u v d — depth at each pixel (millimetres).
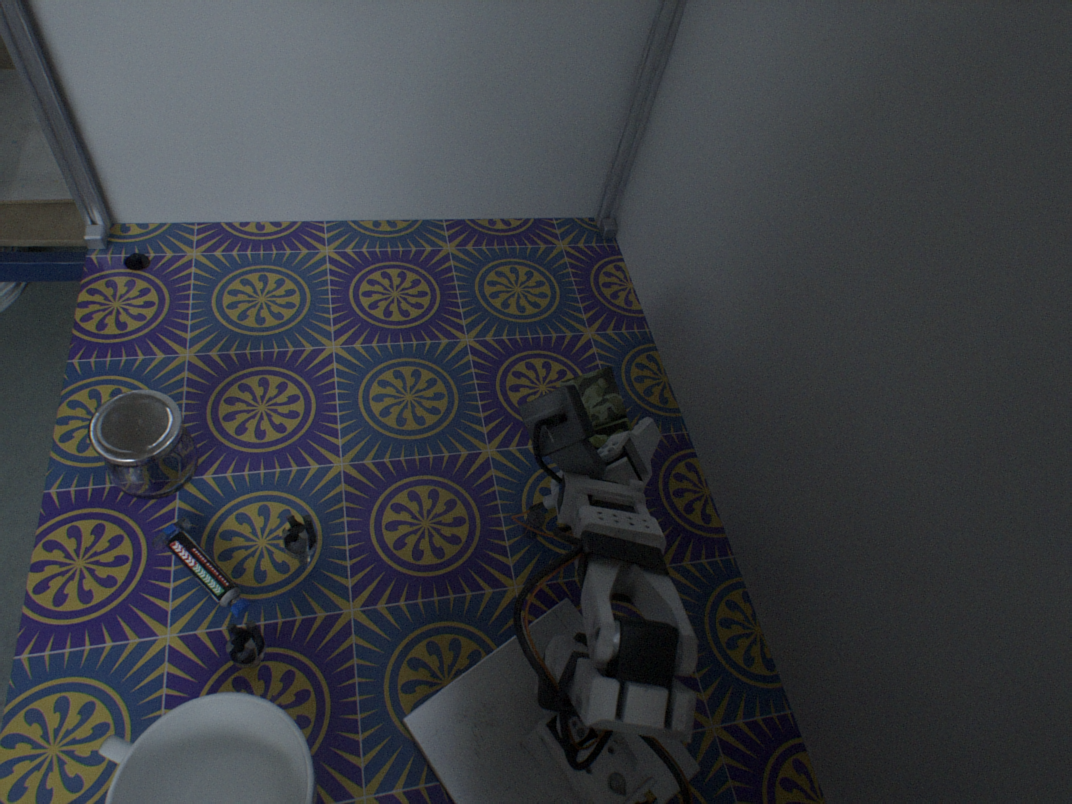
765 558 635
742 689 617
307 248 823
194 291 762
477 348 781
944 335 428
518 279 849
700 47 678
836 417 529
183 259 785
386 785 534
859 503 512
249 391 705
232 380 708
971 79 397
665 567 427
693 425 749
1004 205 384
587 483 525
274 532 629
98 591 578
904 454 466
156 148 733
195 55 665
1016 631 396
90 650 553
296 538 578
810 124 532
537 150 829
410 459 691
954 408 425
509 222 902
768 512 625
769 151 584
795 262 562
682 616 384
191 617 578
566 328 818
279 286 785
